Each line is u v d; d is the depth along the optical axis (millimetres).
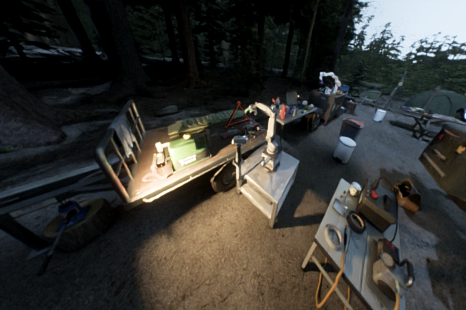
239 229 1051
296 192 1427
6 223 691
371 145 2624
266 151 1156
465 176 719
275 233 1056
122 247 878
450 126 885
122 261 821
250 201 1273
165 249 894
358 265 654
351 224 804
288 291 792
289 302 755
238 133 1473
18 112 1599
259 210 1205
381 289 563
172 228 1005
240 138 706
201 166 971
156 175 854
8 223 696
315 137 2646
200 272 819
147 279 769
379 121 4115
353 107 4430
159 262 836
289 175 1157
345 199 995
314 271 884
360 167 1949
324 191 1483
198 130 1382
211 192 1308
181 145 864
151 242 918
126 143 788
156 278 776
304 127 2916
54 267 768
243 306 724
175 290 746
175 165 880
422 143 3013
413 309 787
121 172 928
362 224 807
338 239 745
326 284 837
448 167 806
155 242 920
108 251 853
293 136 2572
